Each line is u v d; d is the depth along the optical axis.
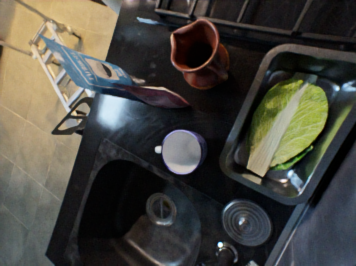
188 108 0.456
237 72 0.409
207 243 0.442
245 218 0.397
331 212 0.275
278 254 0.376
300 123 0.344
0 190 2.411
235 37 0.402
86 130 0.597
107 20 1.677
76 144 1.860
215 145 0.431
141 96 0.377
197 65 0.423
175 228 0.697
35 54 1.653
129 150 0.529
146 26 0.501
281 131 0.362
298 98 0.347
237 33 0.401
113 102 0.551
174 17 0.440
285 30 0.343
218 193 0.429
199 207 0.449
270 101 0.355
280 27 0.369
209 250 0.440
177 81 0.467
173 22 0.461
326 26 0.341
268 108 0.356
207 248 0.442
